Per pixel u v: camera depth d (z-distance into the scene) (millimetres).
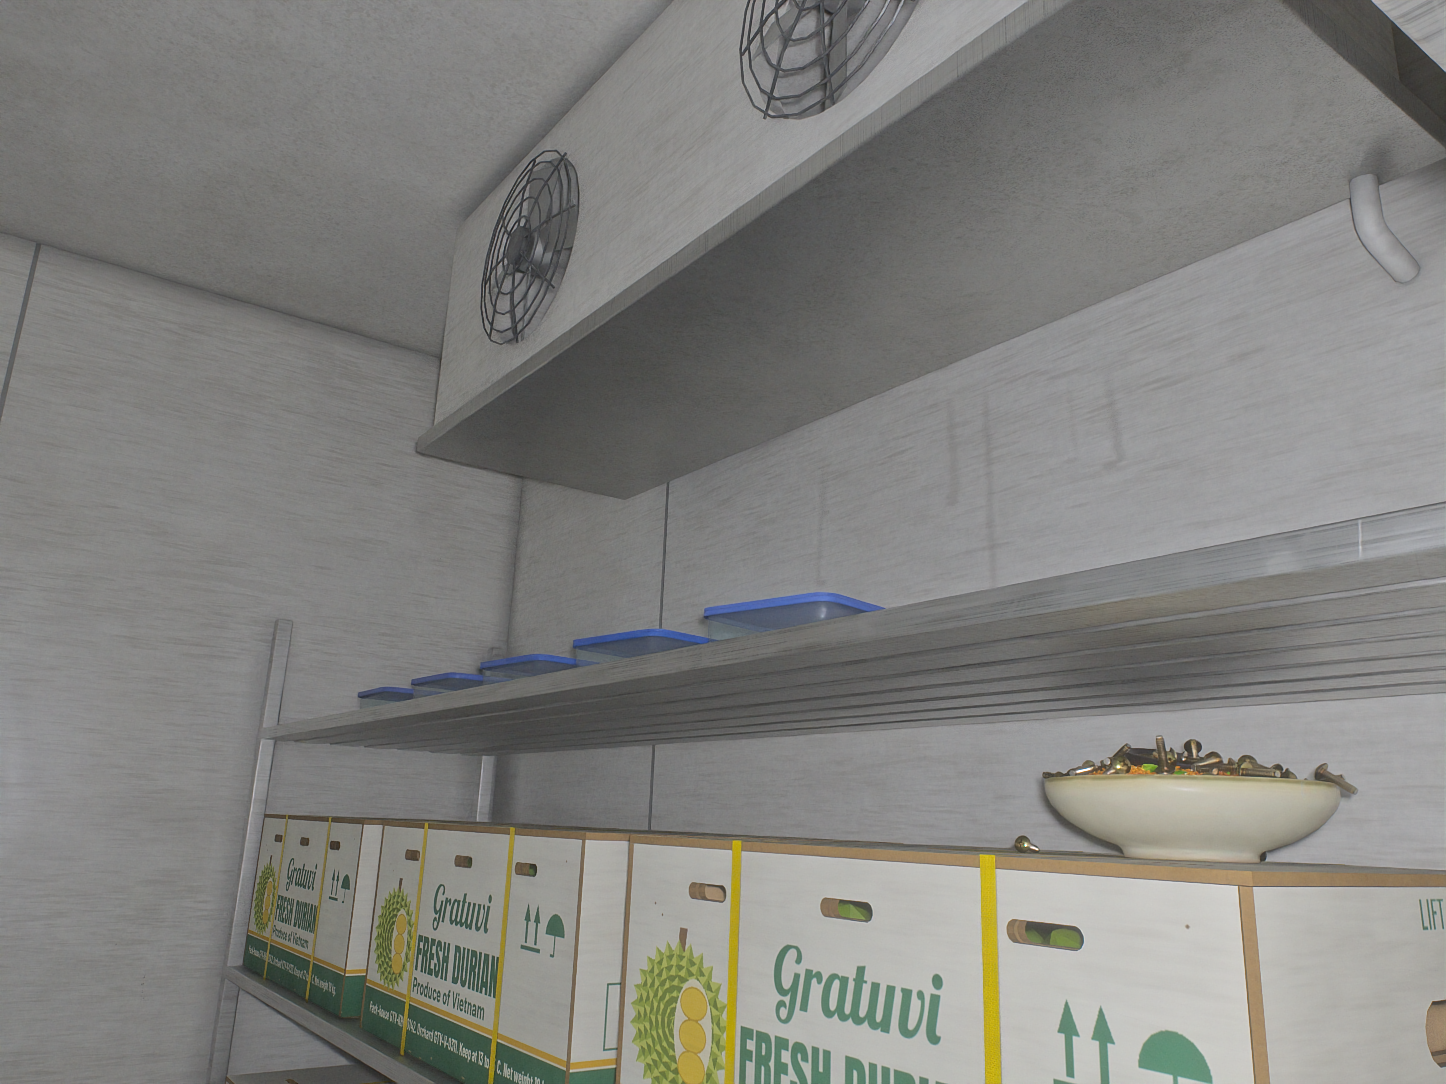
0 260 2077
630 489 2023
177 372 2227
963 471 1446
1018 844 874
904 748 1439
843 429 1669
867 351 1401
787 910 808
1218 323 1177
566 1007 1040
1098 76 880
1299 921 552
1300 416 1083
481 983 1196
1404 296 1022
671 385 1535
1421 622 626
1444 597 563
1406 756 948
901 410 1569
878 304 1275
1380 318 1037
